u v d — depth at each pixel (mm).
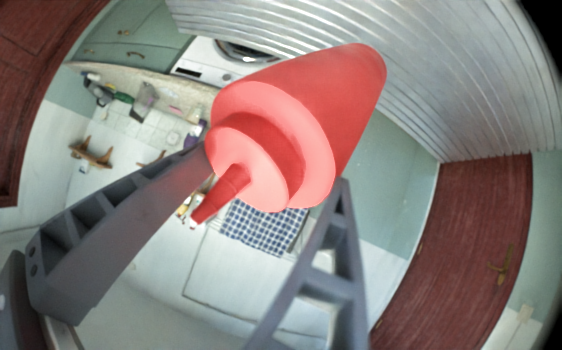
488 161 550
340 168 53
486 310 290
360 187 1350
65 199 1235
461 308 463
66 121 955
